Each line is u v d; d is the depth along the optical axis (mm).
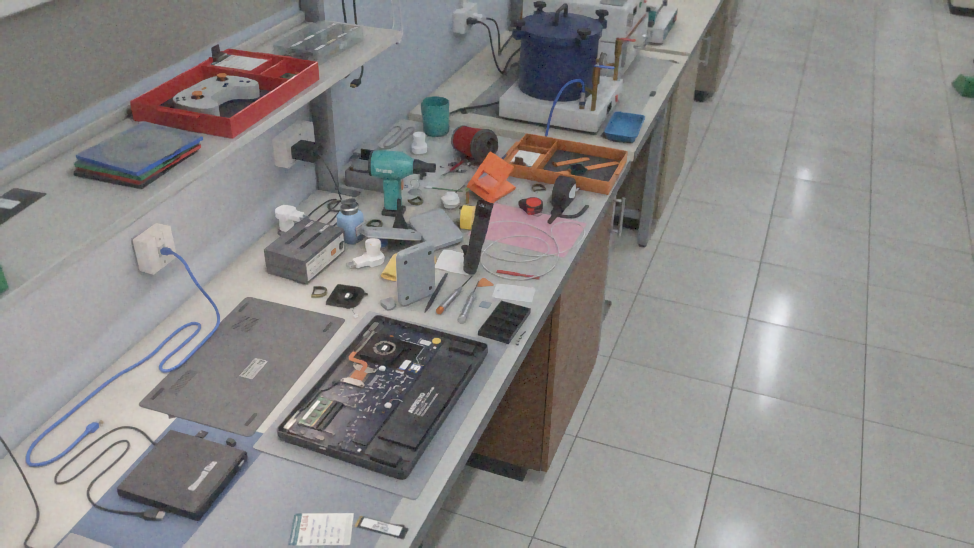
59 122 1382
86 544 1242
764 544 2266
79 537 1252
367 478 1391
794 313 3133
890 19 6146
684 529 2304
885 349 2966
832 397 2756
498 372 1619
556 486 2423
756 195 3880
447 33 2783
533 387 2221
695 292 3233
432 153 2387
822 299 3210
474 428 1494
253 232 1979
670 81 2877
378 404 1521
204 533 1294
